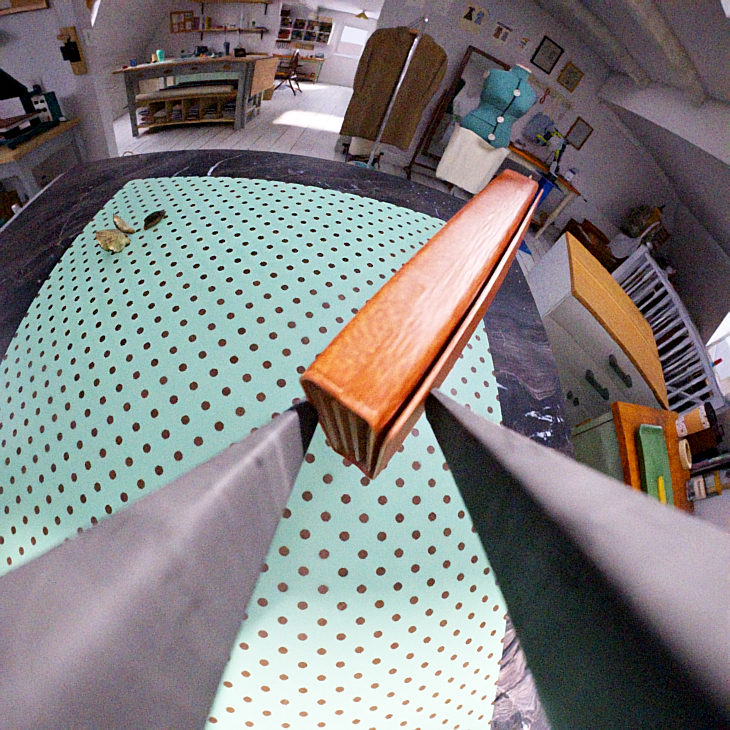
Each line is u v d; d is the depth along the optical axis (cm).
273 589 21.0
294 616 20.1
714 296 169.5
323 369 7.3
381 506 27.5
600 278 91.9
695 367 123.1
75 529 16.1
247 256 37.1
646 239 216.3
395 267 43.7
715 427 171.4
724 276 139.3
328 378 7.2
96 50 43.8
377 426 6.8
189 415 26.2
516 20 86.1
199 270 34.0
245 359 30.6
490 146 135.1
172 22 152.0
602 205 236.7
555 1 52.2
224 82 196.5
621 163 174.3
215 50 219.9
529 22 84.2
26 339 21.1
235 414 27.7
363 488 27.9
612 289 93.3
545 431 38.1
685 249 203.7
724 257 130.1
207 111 203.3
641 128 106.8
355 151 209.4
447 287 8.5
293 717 13.3
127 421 23.5
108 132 87.5
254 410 28.4
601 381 88.0
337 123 288.5
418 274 8.7
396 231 48.5
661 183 168.1
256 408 28.6
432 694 17.2
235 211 41.0
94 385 23.5
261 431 5.7
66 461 18.7
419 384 8.6
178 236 35.8
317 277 38.5
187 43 192.8
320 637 19.5
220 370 29.2
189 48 202.2
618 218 243.7
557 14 68.5
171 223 36.6
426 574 25.0
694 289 214.0
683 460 46.5
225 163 48.4
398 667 18.9
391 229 48.4
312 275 38.4
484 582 25.6
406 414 7.0
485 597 24.7
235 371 29.7
